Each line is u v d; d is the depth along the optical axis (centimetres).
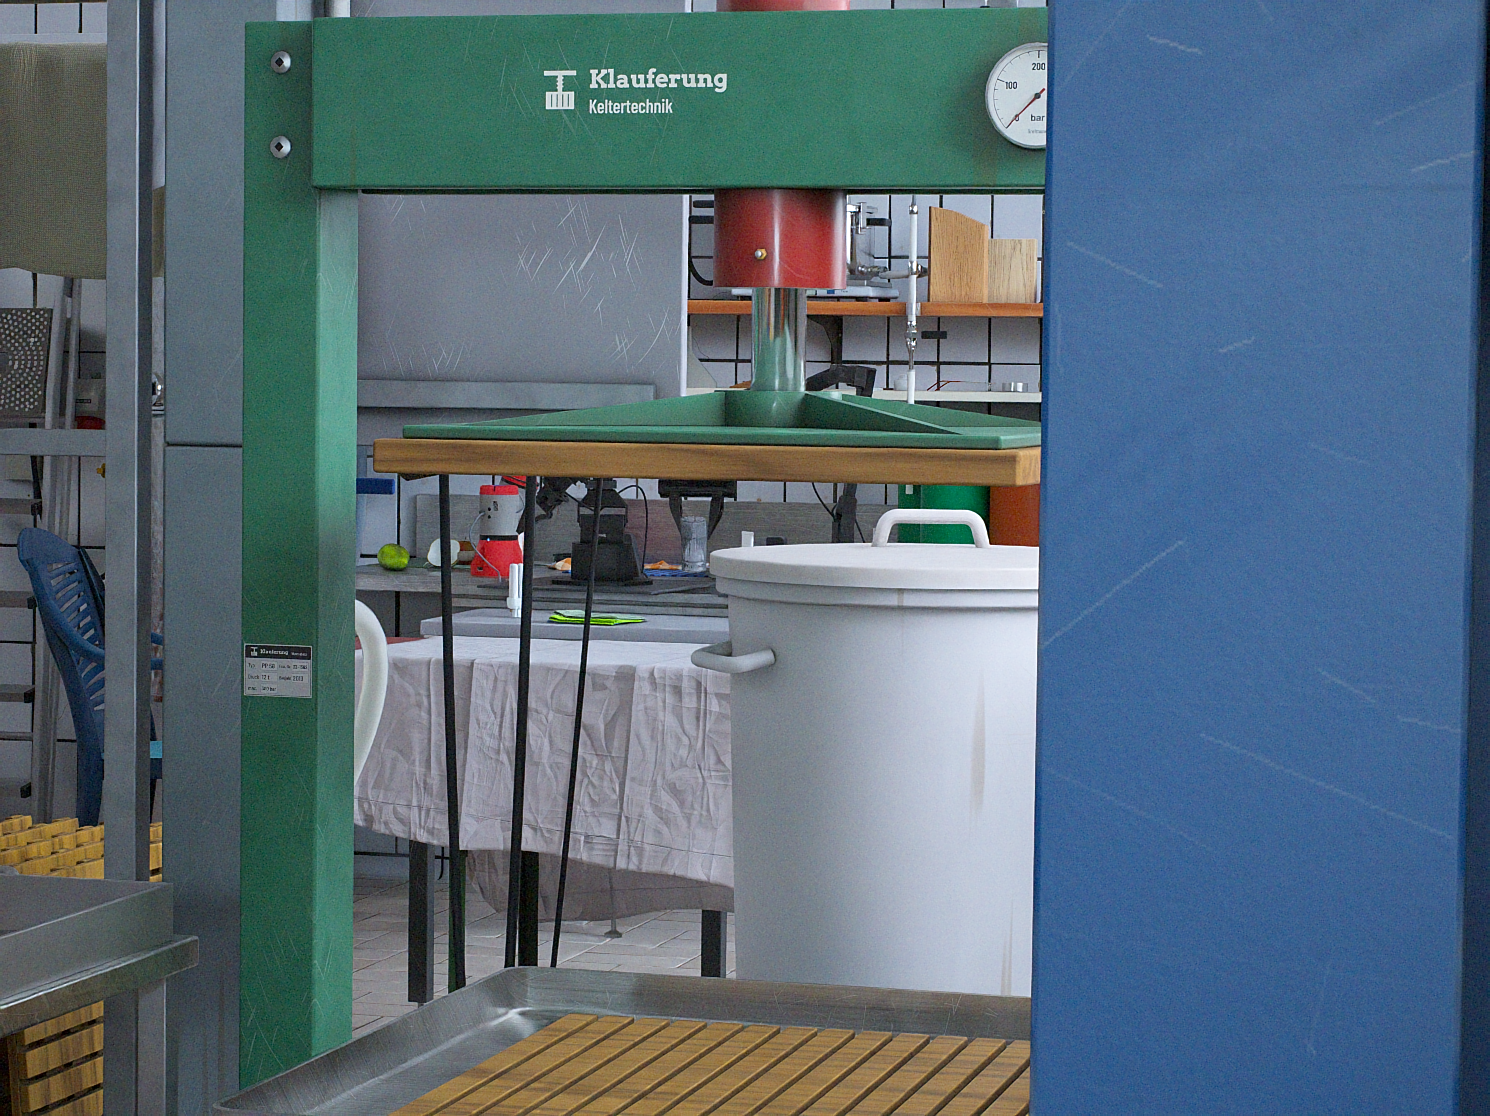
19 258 443.7
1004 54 326.4
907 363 876.4
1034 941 34.3
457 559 859.3
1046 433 34.0
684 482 716.2
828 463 310.5
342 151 344.2
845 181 331.0
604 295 406.7
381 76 342.8
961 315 839.4
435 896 883.7
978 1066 354.8
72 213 443.0
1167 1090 34.0
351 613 358.2
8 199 443.3
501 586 731.1
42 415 919.5
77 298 925.8
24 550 809.5
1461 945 33.2
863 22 329.8
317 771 351.0
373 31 342.8
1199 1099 33.9
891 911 393.9
